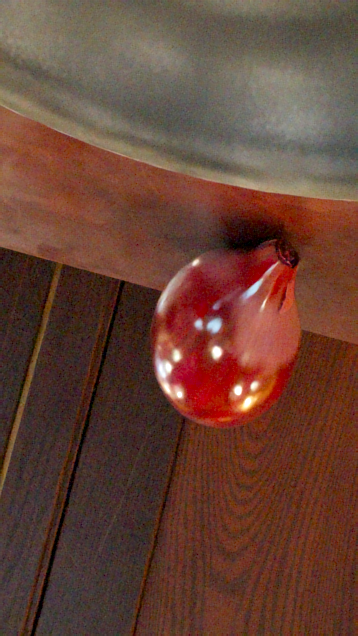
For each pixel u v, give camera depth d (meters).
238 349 0.413
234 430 1.332
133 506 1.311
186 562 1.299
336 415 1.323
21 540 1.305
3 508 1.317
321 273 0.442
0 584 1.295
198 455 1.329
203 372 0.417
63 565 1.303
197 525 1.308
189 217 0.432
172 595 1.291
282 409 1.332
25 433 1.337
